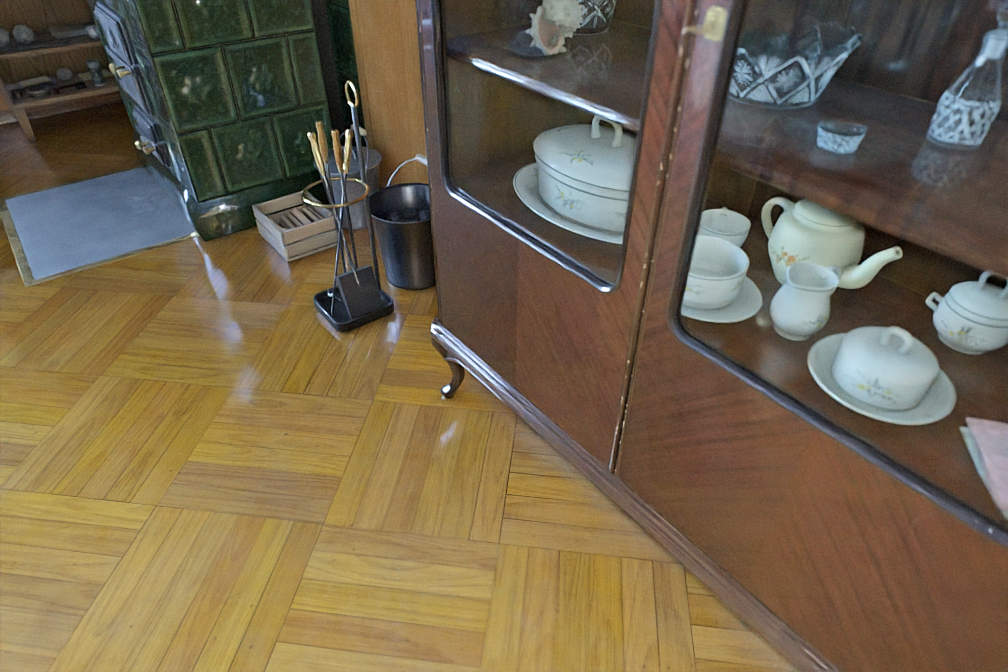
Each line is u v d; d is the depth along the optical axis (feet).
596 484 3.964
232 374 5.823
